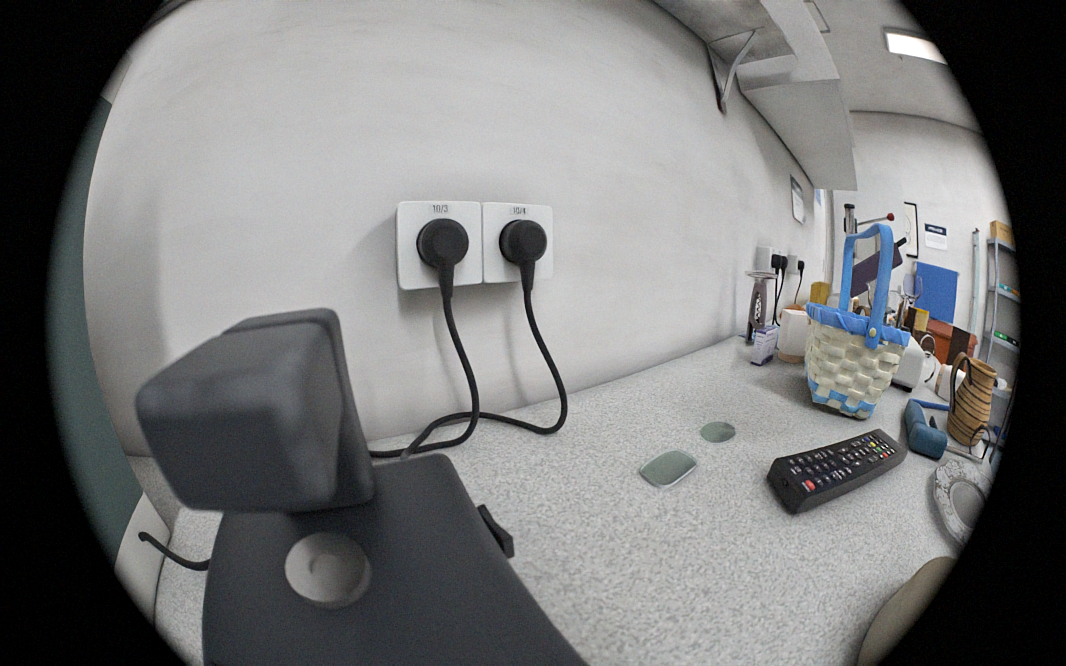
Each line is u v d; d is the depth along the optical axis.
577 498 0.195
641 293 0.415
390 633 0.058
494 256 0.257
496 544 0.113
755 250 0.621
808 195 0.987
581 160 0.326
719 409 0.301
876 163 1.193
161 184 0.102
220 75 0.104
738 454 0.218
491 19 0.230
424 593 0.079
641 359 0.443
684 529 0.152
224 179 0.150
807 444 0.202
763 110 0.556
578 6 0.272
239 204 0.165
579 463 0.236
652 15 0.339
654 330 0.446
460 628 0.066
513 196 0.295
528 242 0.243
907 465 0.100
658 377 0.405
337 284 0.230
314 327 0.089
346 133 0.202
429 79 0.224
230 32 0.082
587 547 0.150
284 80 0.152
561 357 0.364
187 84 0.078
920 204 0.846
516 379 0.339
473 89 0.248
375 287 0.248
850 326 0.204
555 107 0.296
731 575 0.106
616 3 0.299
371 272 0.243
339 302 0.233
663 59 0.367
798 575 0.083
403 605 0.072
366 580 0.077
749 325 0.526
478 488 0.207
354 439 0.117
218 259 0.163
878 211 1.290
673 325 0.471
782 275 0.640
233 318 0.181
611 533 0.160
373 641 0.052
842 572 0.063
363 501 0.120
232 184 0.156
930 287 0.884
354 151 0.211
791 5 0.231
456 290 0.286
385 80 0.204
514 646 0.060
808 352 0.288
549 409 0.331
